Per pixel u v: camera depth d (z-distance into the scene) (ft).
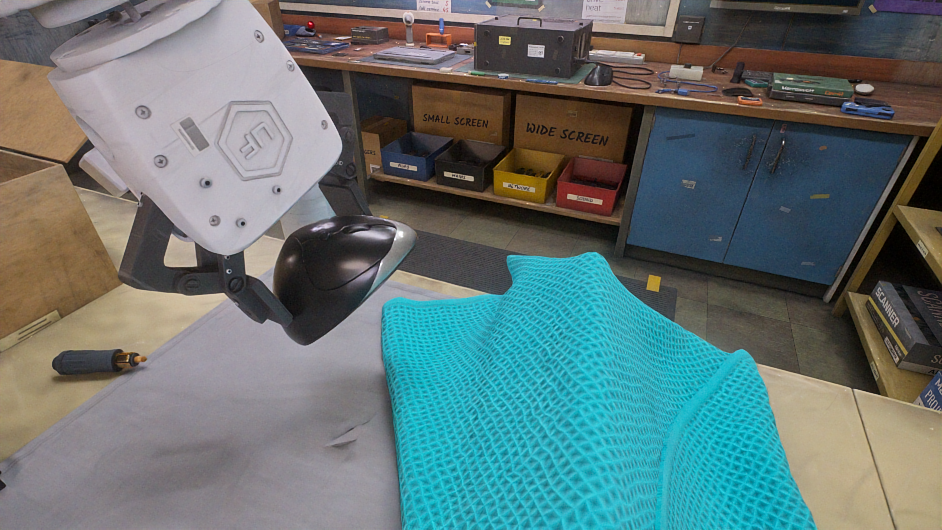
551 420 0.799
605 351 0.890
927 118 5.230
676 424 1.065
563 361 0.893
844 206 5.777
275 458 1.061
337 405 1.185
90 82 0.597
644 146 6.314
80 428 1.119
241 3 0.724
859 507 0.988
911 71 6.487
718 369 1.249
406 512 0.814
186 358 1.311
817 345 5.768
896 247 7.562
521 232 7.951
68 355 1.234
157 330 1.409
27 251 1.327
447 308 1.481
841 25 6.576
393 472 1.036
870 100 5.510
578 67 6.932
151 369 1.276
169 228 0.758
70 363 1.225
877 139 5.305
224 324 1.430
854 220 5.815
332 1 9.275
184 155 0.690
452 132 9.022
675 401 1.151
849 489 1.021
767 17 6.840
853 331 5.988
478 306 1.492
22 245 1.313
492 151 8.783
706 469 1.022
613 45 7.720
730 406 1.148
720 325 6.051
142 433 1.110
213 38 0.690
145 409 1.167
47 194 1.340
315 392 1.218
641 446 0.829
